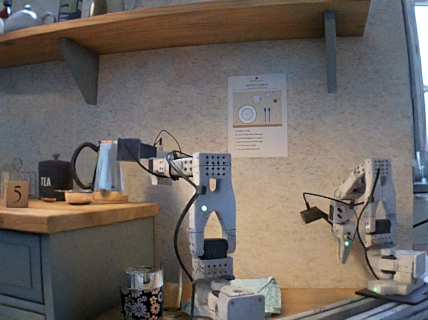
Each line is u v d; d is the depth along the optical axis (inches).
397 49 40.36
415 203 83.71
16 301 25.11
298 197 40.83
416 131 83.84
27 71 49.28
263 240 41.04
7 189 28.07
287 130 41.79
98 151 40.26
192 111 44.03
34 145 47.79
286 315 29.57
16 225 24.80
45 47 42.88
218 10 35.10
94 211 30.07
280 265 40.41
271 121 42.10
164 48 45.52
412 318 24.97
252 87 42.89
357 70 41.00
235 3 34.57
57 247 25.71
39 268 24.90
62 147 46.87
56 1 49.61
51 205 33.32
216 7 34.88
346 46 41.48
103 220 31.23
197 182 22.62
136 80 45.78
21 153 48.11
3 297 25.38
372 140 39.96
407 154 39.09
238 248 41.45
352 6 33.71
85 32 39.17
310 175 40.83
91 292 29.32
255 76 42.95
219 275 22.22
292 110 41.90
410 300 25.20
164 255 42.93
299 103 41.84
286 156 41.41
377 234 30.31
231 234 22.94
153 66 45.54
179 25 38.48
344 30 39.60
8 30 41.65
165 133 44.37
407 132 39.31
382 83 40.34
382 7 41.12
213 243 22.41
